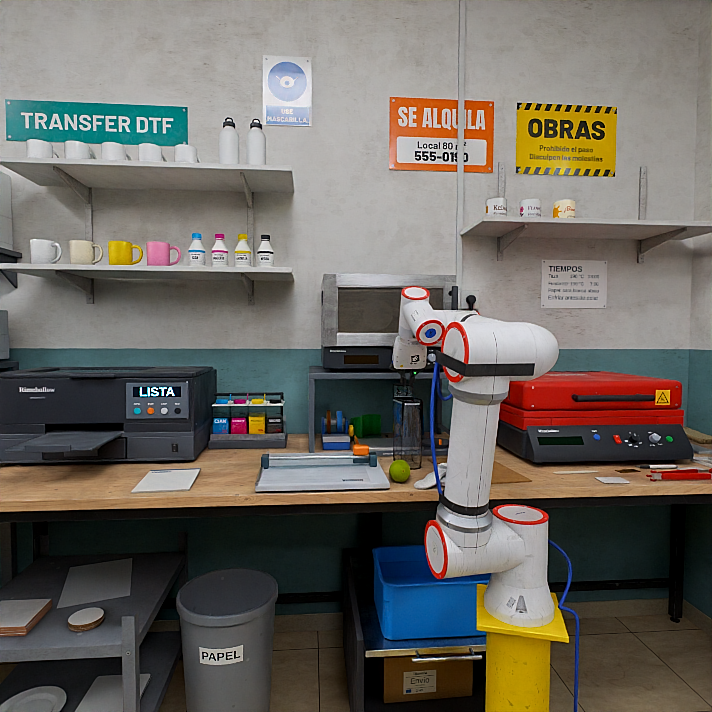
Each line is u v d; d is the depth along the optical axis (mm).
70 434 1573
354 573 1892
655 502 1456
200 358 2081
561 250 2194
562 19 2151
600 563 2272
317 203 2095
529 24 2140
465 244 2156
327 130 2086
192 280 2064
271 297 2095
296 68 2061
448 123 2122
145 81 2016
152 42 2012
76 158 1810
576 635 1083
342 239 2110
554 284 2193
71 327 2031
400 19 2092
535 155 2161
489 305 2177
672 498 1461
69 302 2026
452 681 1660
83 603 1600
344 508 1378
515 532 1048
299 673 1895
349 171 2101
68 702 1607
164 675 1735
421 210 2134
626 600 2284
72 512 1316
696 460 1664
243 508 1354
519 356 928
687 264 2247
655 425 1677
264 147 1886
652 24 2186
